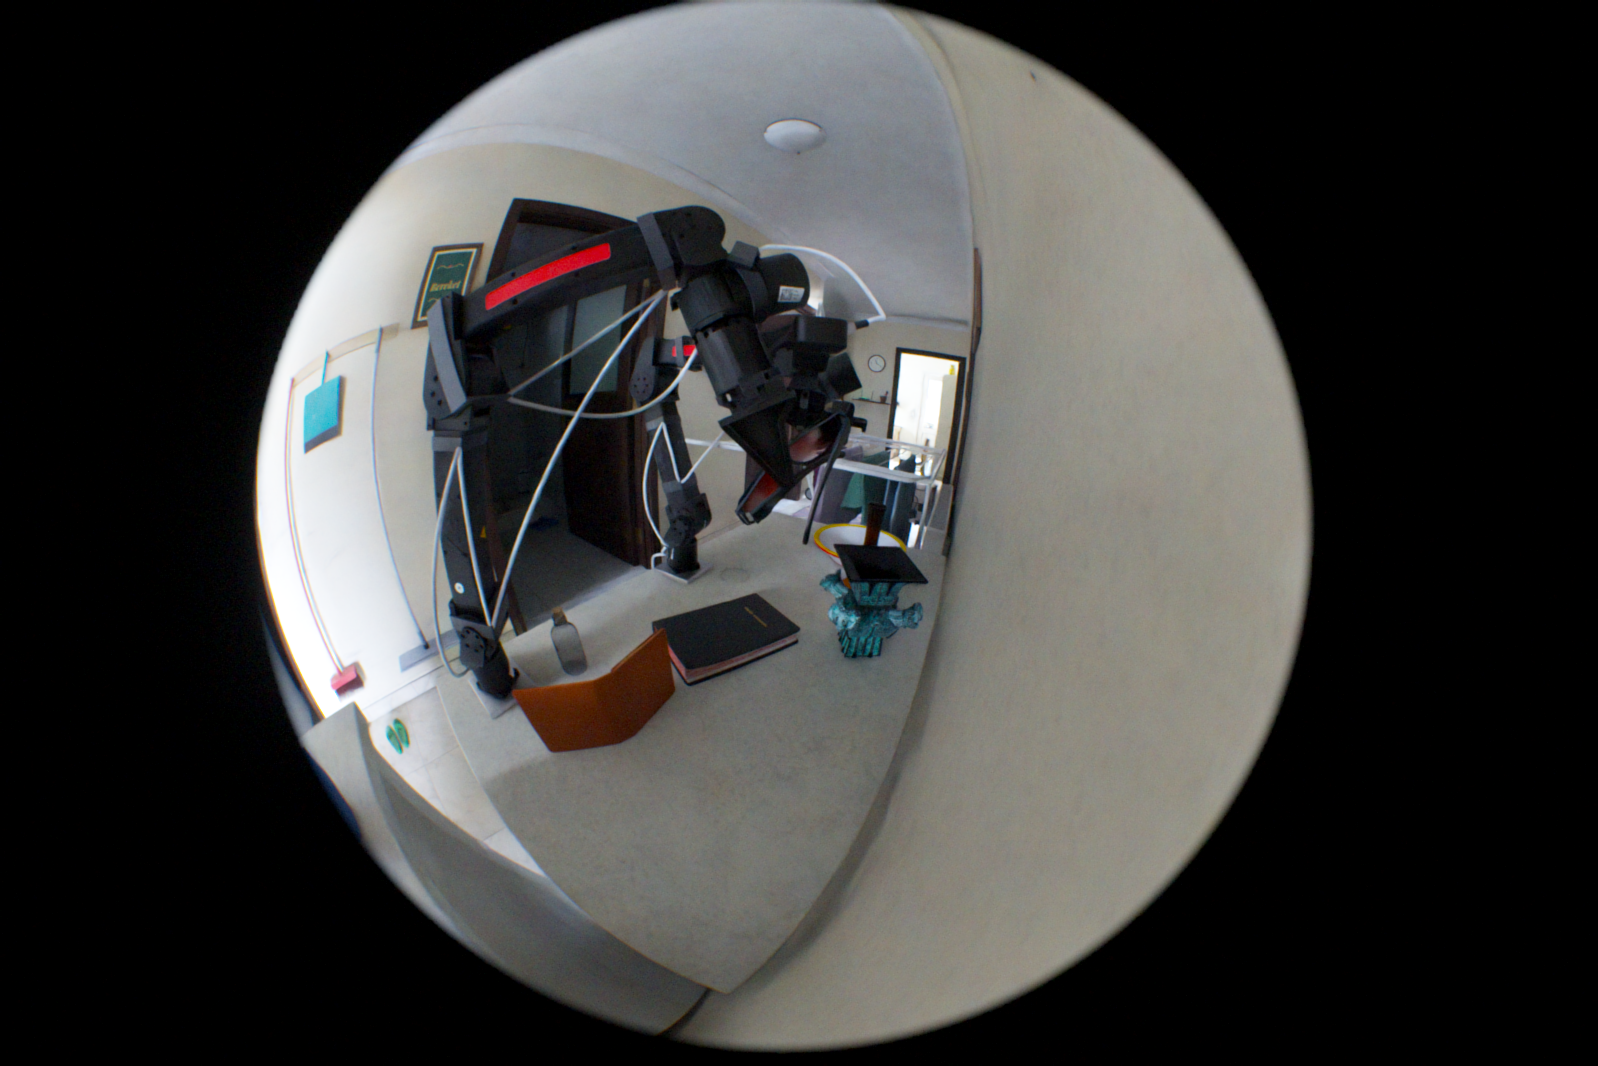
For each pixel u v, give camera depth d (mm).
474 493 231
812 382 440
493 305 166
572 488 2305
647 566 2106
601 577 1945
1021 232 158
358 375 282
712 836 211
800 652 488
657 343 514
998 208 244
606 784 240
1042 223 97
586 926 116
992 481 366
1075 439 103
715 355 257
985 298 730
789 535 907
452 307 134
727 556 764
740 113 617
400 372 496
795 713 377
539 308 202
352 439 347
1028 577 142
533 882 145
